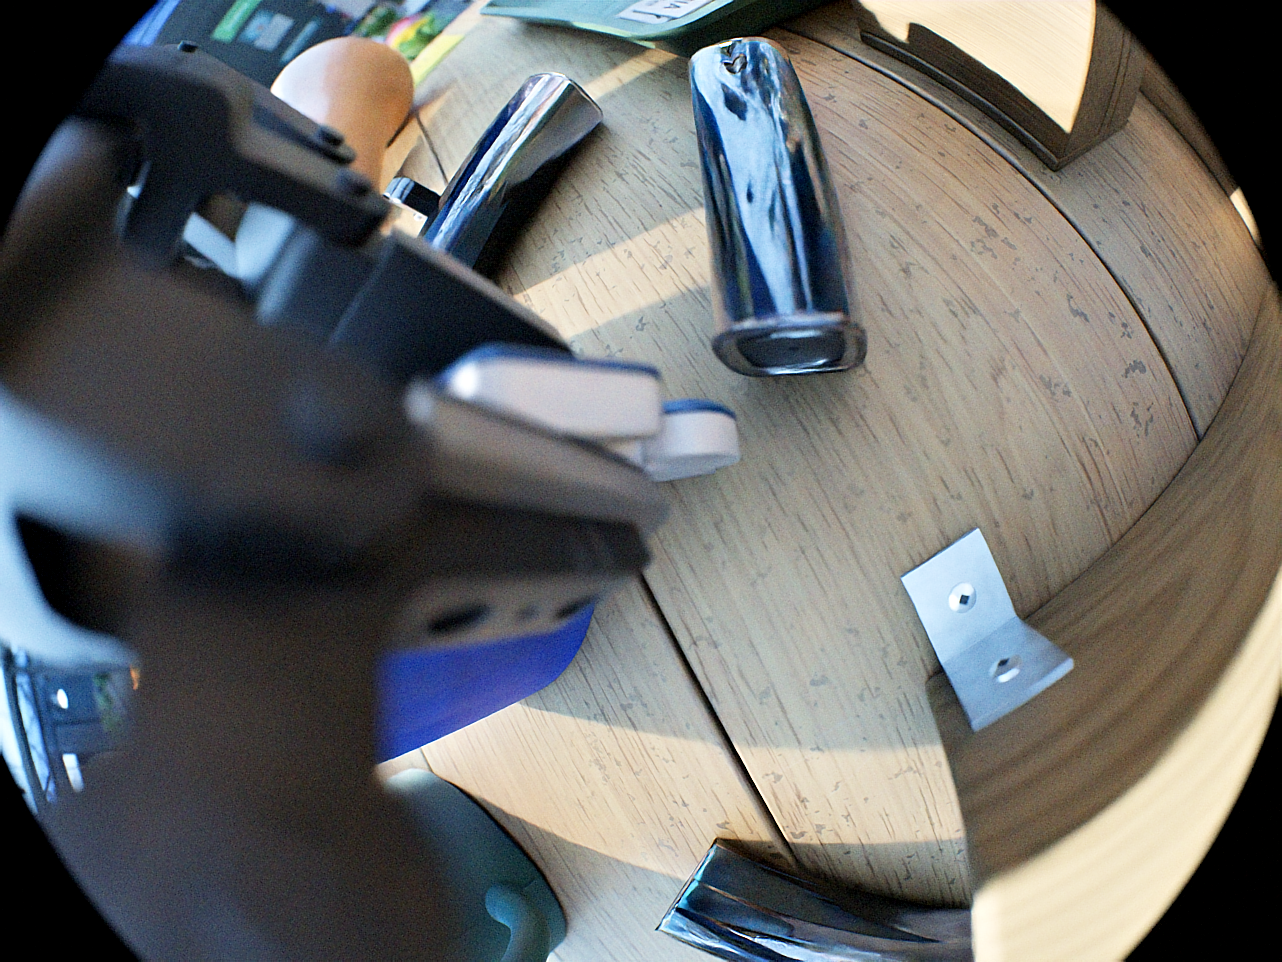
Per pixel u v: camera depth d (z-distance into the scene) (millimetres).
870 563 79
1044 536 59
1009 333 63
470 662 74
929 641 72
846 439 83
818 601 85
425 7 869
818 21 74
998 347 64
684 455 64
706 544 98
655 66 107
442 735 82
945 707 55
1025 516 62
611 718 109
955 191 65
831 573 84
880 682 76
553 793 120
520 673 92
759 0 64
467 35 199
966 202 64
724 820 91
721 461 74
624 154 112
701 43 82
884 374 78
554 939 109
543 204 128
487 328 53
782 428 90
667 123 104
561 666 112
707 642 97
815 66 78
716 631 96
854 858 72
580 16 89
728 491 96
